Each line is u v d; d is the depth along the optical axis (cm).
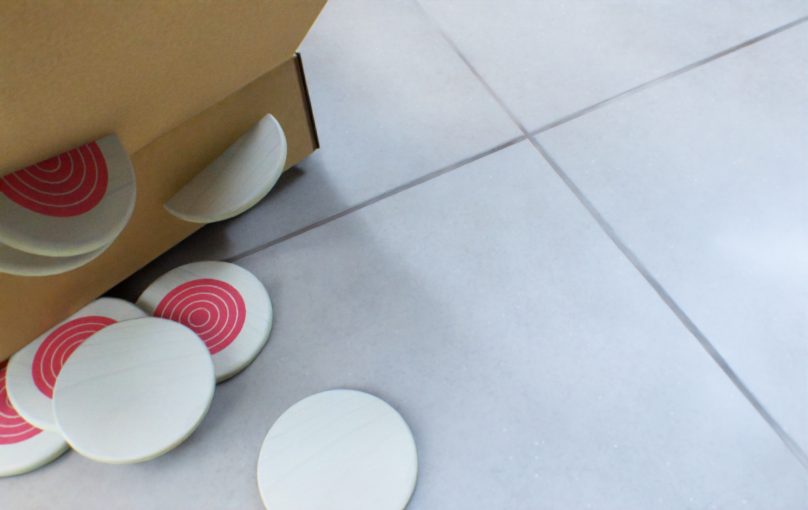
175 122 53.0
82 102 37.0
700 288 59.9
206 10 36.5
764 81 71.9
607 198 64.9
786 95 70.8
